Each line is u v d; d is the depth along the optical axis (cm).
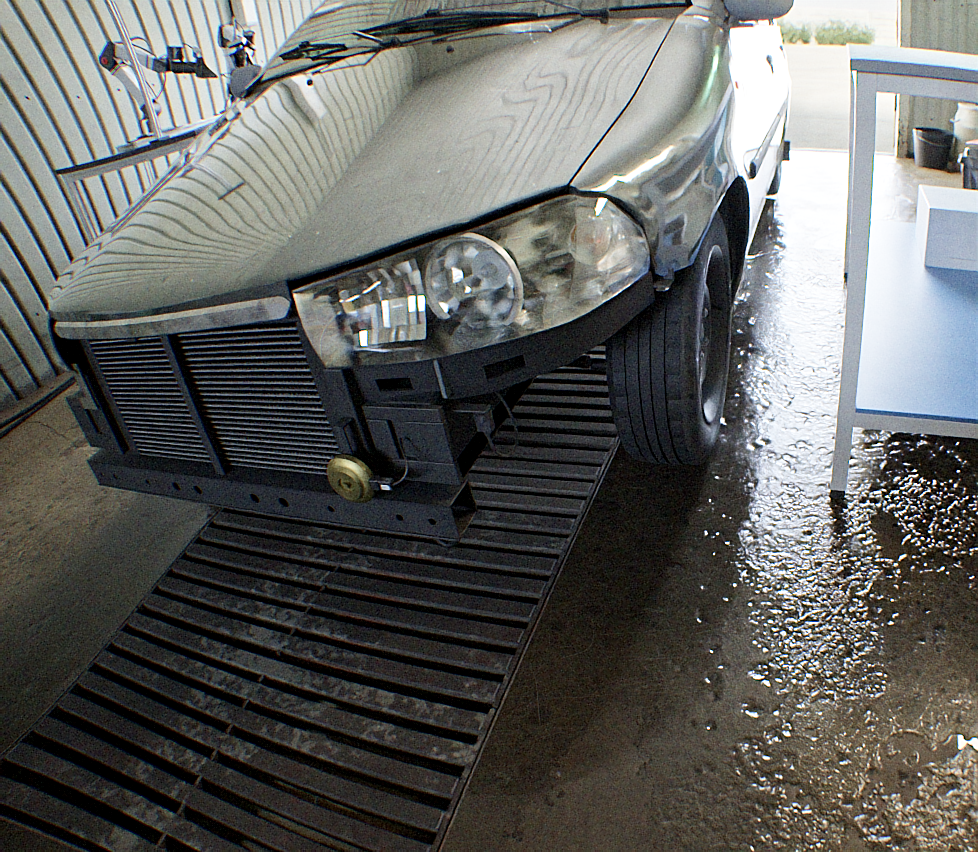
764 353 201.5
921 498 143.7
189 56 282.2
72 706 98.8
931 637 113.1
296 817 86.5
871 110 97.5
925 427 130.1
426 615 122.1
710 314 154.3
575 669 112.0
